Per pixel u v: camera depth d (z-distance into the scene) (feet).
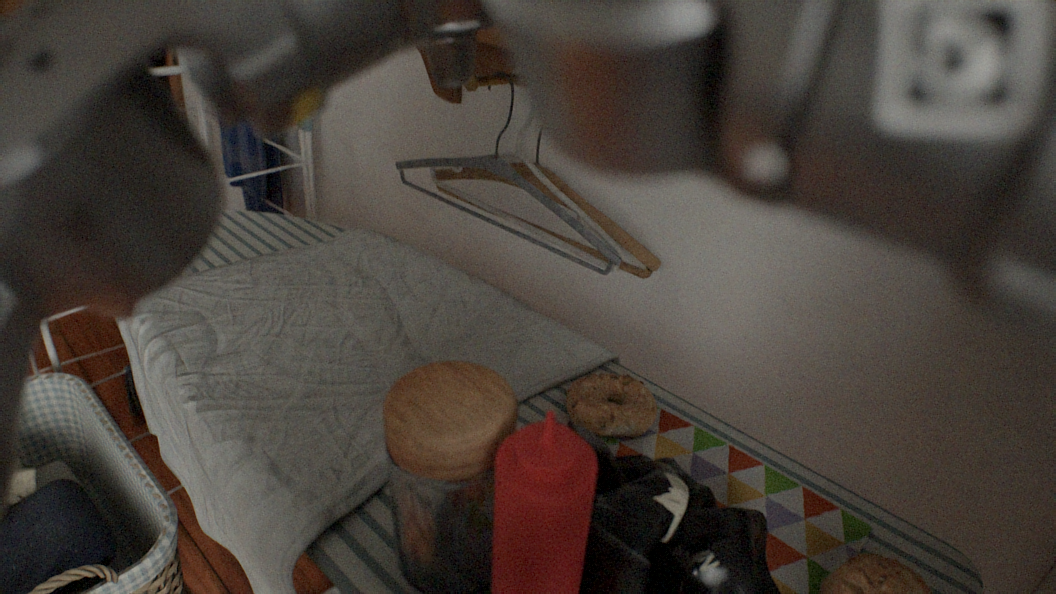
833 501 1.788
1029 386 1.940
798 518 1.716
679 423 2.034
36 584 2.080
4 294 0.455
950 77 0.239
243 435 1.754
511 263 3.468
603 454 1.604
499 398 1.255
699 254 2.650
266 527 1.536
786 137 0.293
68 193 0.442
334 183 4.481
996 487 2.101
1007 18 0.225
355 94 3.972
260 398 1.926
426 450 1.152
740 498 1.765
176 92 5.918
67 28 0.432
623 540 1.370
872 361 2.290
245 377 2.011
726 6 0.281
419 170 3.766
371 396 1.996
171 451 2.333
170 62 5.798
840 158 0.284
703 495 1.643
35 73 0.416
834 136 0.278
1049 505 1.988
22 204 0.425
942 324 2.081
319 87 0.568
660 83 0.329
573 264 3.155
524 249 3.363
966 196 0.260
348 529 1.544
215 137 5.714
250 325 2.277
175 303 2.324
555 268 3.250
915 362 2.182
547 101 0.379
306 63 0.532
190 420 1.852
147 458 5.275
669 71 0.322
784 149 0.299
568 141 0.403
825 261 2.298
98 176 0.455
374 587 1.411
